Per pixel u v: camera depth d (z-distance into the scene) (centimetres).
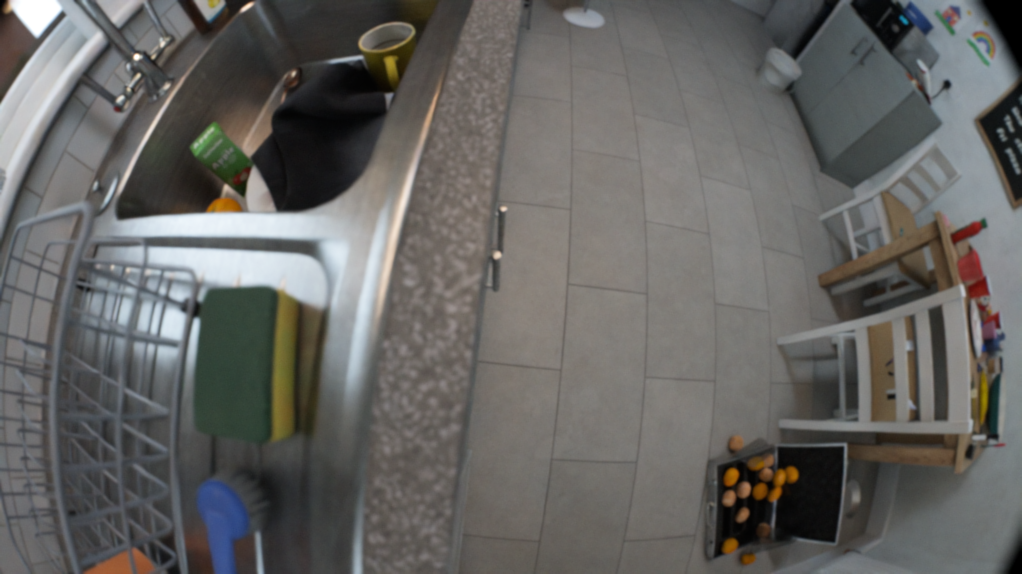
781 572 84.0
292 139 37.9
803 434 100.7
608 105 134.6
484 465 101.7
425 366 19.1
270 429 15.7
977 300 35.7
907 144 75.9
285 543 16.7
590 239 118.9
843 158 113.1
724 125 134.8
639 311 112.9
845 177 125.1
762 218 122.5
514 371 108.5
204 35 29.9
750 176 127.7
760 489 87.8
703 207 122.8
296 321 19.5
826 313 112.5
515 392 107.0
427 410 18.6
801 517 77.7
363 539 16.7
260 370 16.0
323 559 16.0
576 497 99.0
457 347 19.4
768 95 144.2
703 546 92.6
